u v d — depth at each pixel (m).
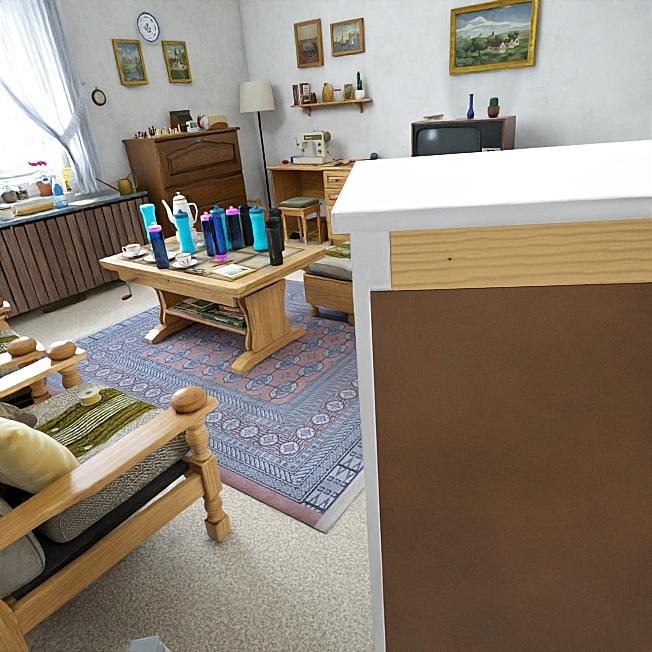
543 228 0.520
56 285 3.808
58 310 3.887
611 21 3.324
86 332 3.437
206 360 2.887
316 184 5.250
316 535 1.673
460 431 0.643
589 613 0.756
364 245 0.553
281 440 2.146
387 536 0.742
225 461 2.051
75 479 1.228
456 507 0.700
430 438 0.654
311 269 3.147
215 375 2.716
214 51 4.878
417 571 0.766
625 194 0.498
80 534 1.372
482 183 0.618
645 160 0.670
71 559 1.315
